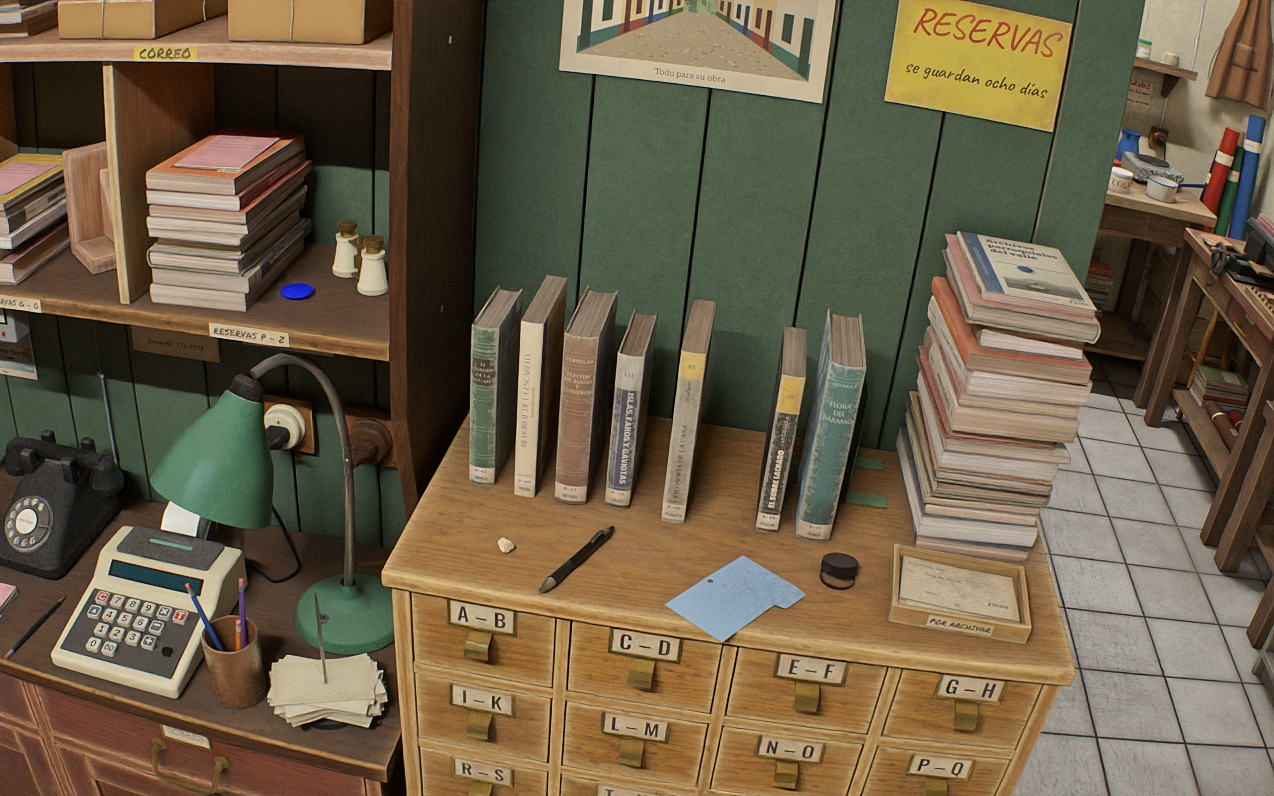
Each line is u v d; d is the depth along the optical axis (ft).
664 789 4.084
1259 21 13.316
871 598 3.831
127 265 3.907
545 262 4.559
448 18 3.650
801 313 4.514
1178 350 13.395
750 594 3.790
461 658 3.888
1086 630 10.096
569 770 4.101
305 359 4.106
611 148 4.285
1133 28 3.728
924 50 3.906
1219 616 10.387
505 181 4.409
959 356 3.870
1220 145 13.885
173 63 3.942
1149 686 9.396
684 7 3.960
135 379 5.143
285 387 5.036
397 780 4.538
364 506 5.302
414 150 3.562
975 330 3.742
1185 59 13.980
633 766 4.041
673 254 4.467
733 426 4.810
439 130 3.805
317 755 4.168
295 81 4.302
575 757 4.059
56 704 4.423
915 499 4.206
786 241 4.373
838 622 3.702
